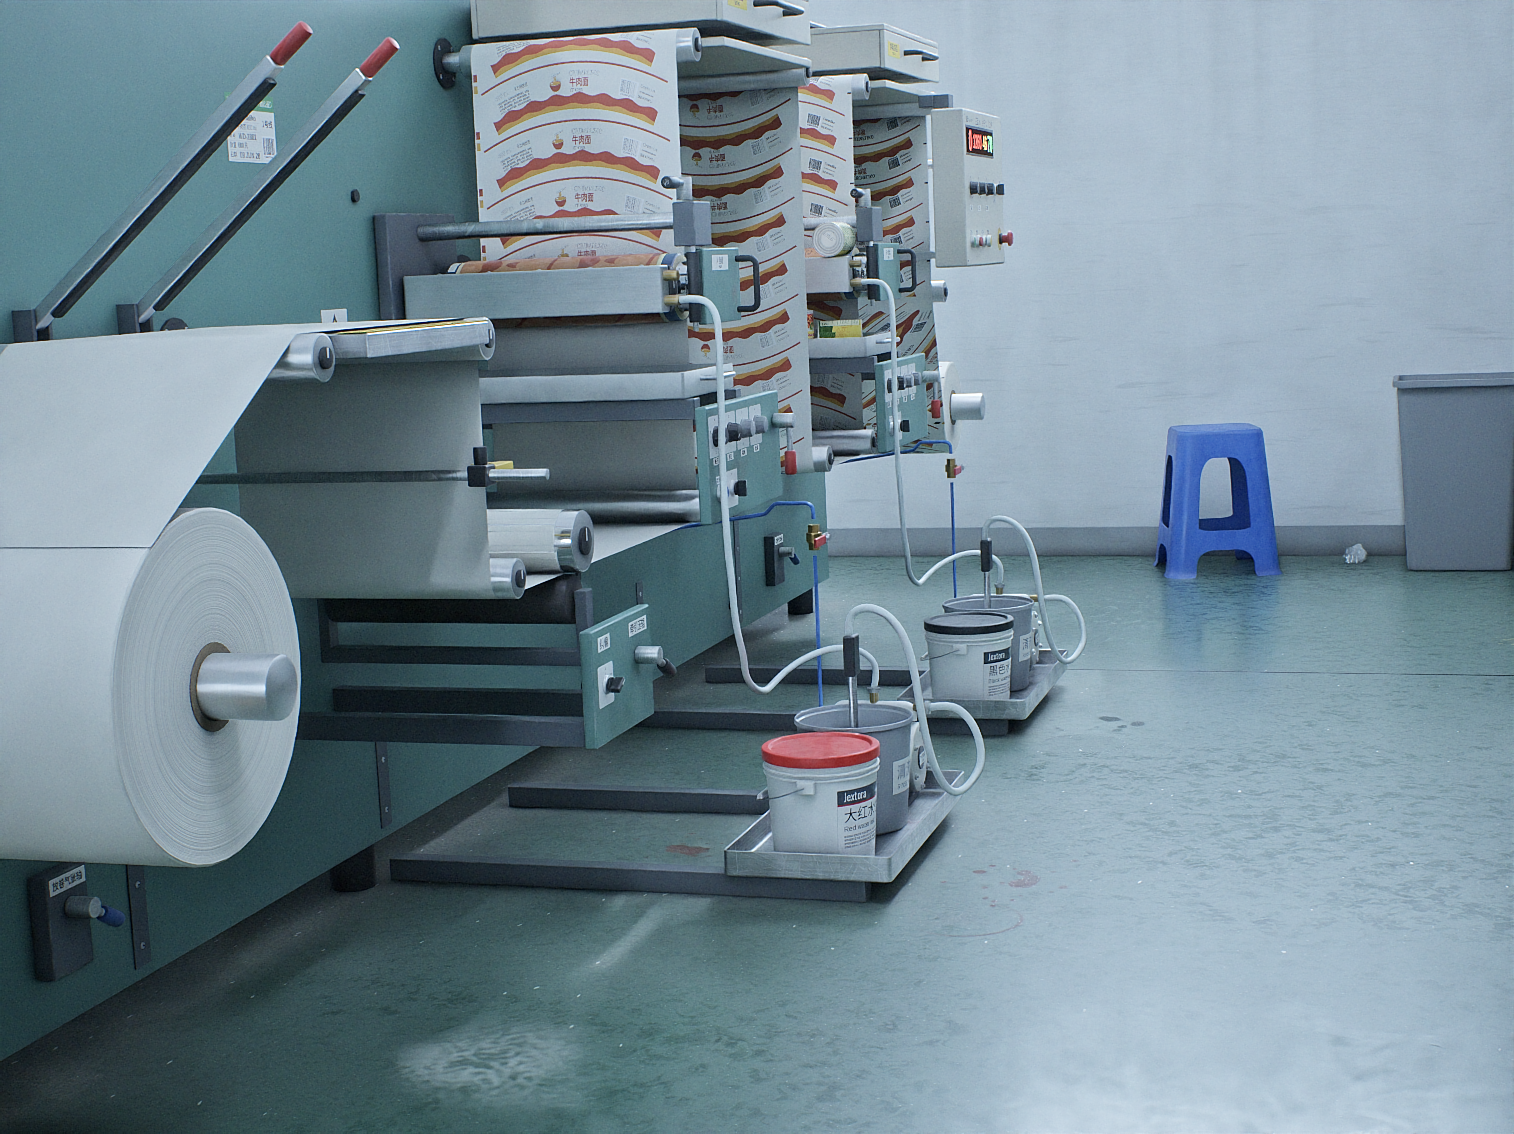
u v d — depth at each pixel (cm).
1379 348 714.6
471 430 313.1
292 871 355.4
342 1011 320.7
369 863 383.8
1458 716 481.4
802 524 643.7
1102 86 728.1
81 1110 286.7
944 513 765.7
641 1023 310.1
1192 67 718.7
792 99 469.4
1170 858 381.0
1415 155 702.5
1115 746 467.2
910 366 511.8
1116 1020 303.0
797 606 656.0
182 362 261.3
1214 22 714.6
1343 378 719.3
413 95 397.4
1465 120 696.6
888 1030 303.0
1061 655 535.1
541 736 334.8
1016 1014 307.1
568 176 401.9
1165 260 730.5
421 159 400.6
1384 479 720.3
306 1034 311.6
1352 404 719.7
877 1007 312.4
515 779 461.2
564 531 337.8
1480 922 338.6
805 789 362.2
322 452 320.7
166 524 235.8
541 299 377.1
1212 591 665.6
